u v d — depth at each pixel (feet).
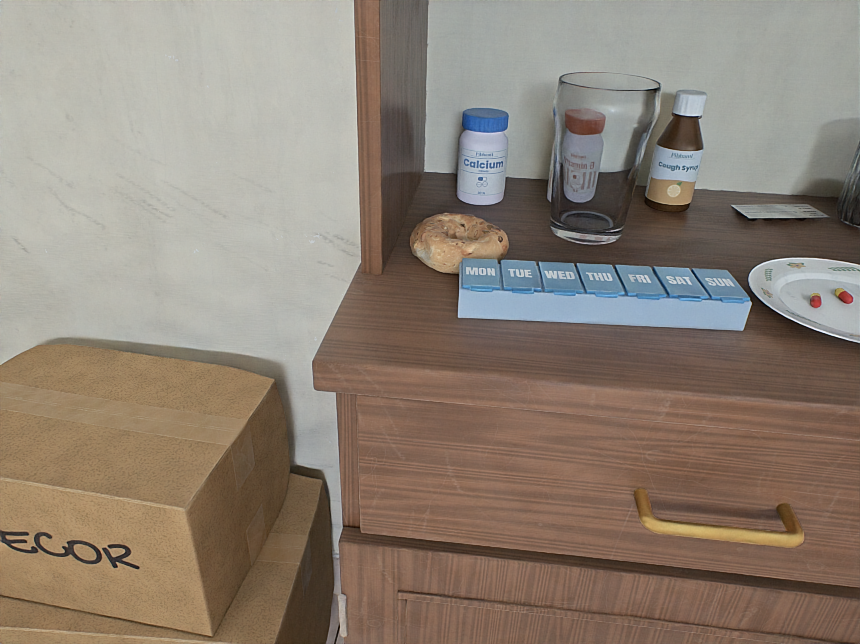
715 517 1.572
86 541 2.453
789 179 2.488
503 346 1.485
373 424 1.537
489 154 2.194
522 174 2.579
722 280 1.618
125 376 2.930
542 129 2.486
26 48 2.593
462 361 1.425
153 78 2.599
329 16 2.420
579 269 1.646
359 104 1.559
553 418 1.475
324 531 3.465
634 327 1.583
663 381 1.387
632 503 1.577
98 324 3.224
